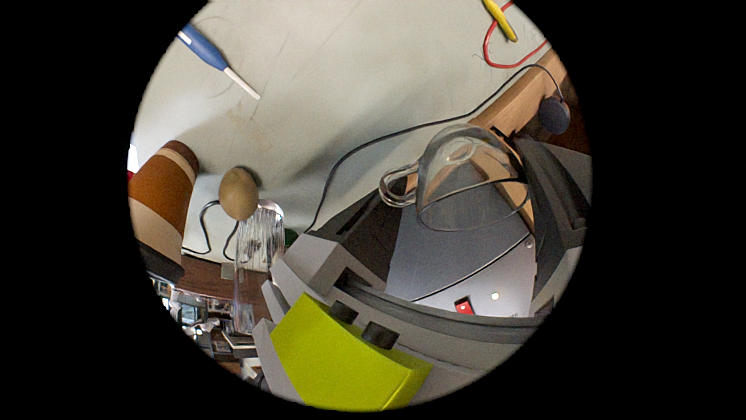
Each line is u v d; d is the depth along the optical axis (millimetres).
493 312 84
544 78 108
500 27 75
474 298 106
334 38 82
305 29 71
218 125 95
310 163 158
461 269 128
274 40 70
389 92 125
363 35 84
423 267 155
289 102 107
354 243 63
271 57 78
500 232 115
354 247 63
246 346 547
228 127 101
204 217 161
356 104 126
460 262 132
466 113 163
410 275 160
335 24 74
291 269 60
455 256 138
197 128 87
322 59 91
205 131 93
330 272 53
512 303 76
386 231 77
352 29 79
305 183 176
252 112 102
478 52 102
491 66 115
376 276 67
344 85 111
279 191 173
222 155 115
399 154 185
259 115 106
